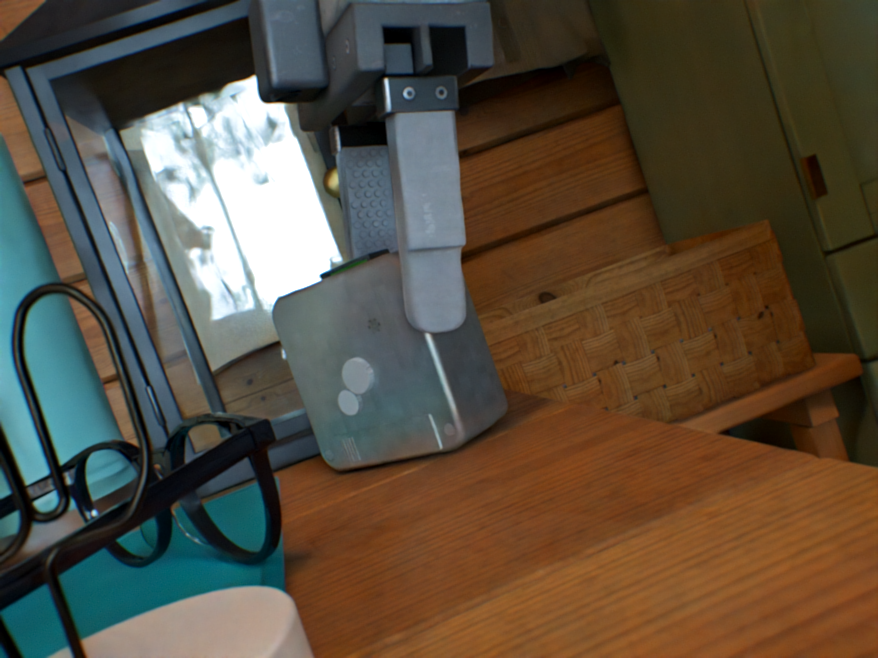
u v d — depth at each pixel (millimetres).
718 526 155
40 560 167
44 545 398
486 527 201
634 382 1023
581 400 1009
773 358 1060
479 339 310
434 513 229
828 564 128
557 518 189
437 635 151
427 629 156
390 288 290
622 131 1466
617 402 1019
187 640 119
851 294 1084
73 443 411
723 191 1249
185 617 130
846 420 1168
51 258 441
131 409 117
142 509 183
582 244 1452
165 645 121
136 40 383
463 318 281
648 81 1341
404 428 301
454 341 296
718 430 1032
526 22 1332
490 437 302
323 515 273
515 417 320
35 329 409
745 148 1166
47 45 375
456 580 174
